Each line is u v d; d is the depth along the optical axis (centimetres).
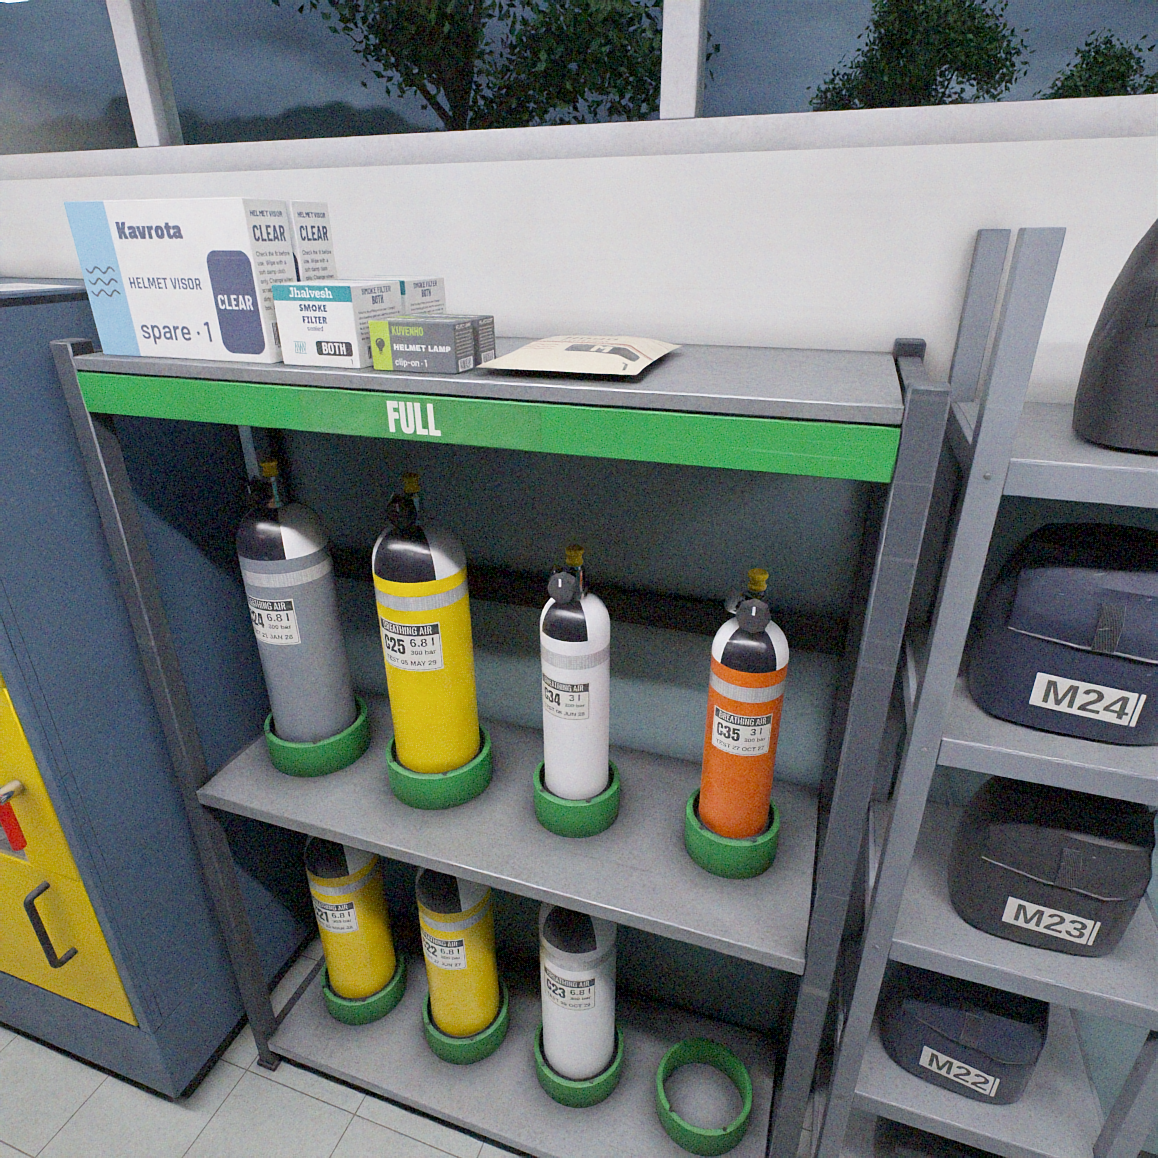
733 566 129.3
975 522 81.2
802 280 108.0
